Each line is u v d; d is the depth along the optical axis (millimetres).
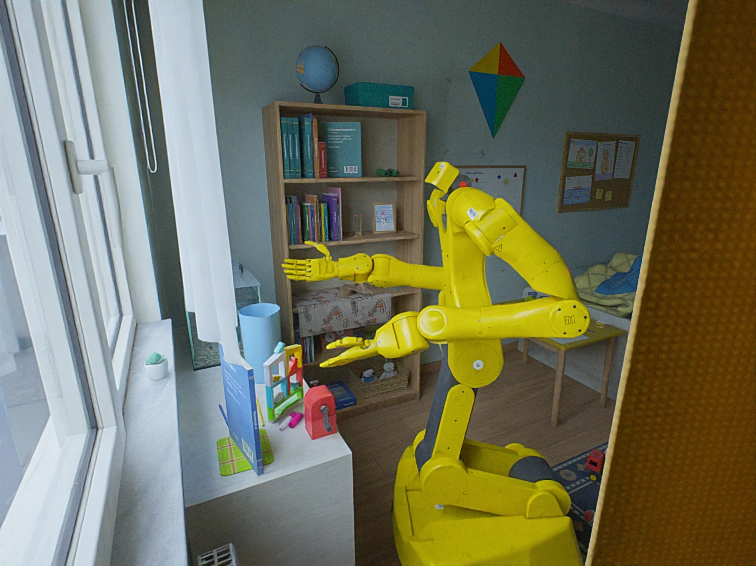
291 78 2160
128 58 1717
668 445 59
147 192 1717
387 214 2428
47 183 549
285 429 1148
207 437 1115
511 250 918
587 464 2010
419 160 2306
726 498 63
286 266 1419
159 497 641
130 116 1271
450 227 1091
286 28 2093
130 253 1283
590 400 2703
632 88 3331
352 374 2645
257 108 2121
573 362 2954
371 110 2081
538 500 1322
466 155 2767
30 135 527
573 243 3460
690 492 62
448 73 2561
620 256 3294
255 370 1368
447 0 2444
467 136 2735
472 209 943
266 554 1011
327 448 1072
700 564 67
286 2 2065
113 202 605
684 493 62
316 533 1066
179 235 1115
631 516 62
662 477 61
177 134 858
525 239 911
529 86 2865
